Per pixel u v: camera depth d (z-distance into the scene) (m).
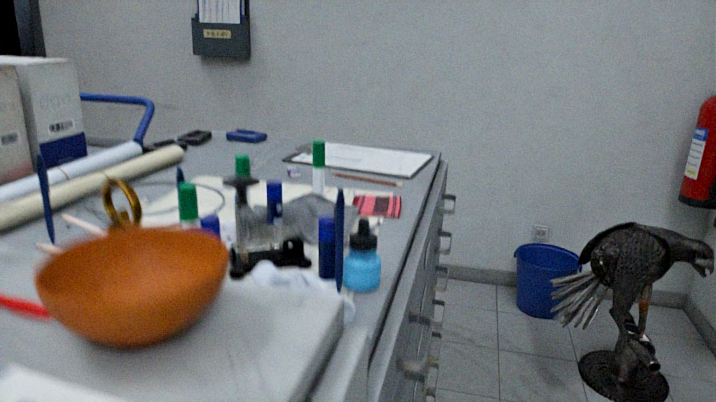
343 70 2.459
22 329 0.355
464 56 2.318
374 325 0.595
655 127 2.230
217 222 0.636
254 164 1.215
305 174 1.163
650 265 1.685
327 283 0.664
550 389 1.867
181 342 0.349
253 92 2.594
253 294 0.413
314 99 2.535
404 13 2.318
